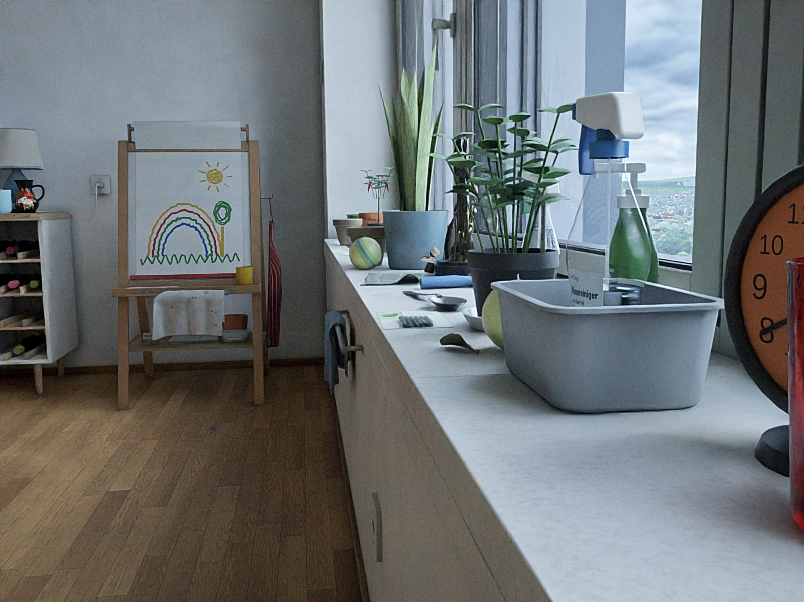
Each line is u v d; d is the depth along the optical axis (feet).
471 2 6.193
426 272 5.457
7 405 10.619
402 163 5.980
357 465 5.967
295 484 7.518
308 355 13.004
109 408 10.401
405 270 5.882
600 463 1.541
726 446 1.637
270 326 10.838
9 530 6.530
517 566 1.174
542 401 2.019
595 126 2.140
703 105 2.688
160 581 5.617
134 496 7.257
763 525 1.241
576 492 1.390
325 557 5.966
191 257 10.658
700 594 1.028
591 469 1.508
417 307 3.830
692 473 1.479
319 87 12.473
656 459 1.561
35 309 12.261
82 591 5.485
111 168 12.197
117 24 11.941
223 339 11.019
